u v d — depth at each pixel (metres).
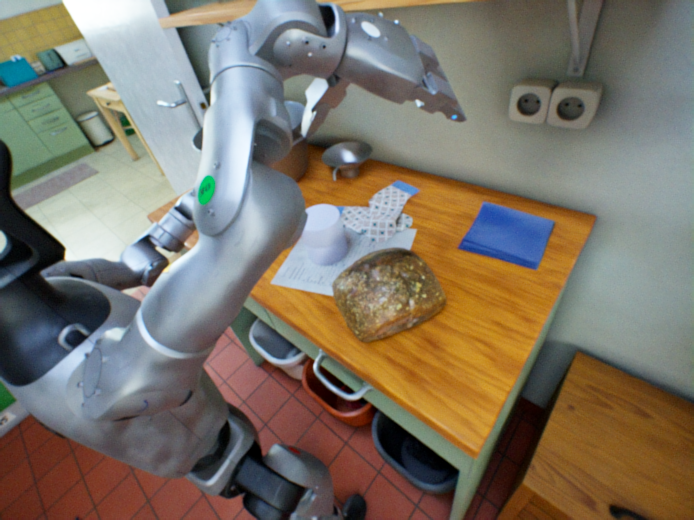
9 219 0.261
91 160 3.996
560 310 0.848
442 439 0.507
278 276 0.681
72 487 1.292
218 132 0.235
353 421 1.179
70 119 3.833
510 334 0.502
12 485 1.334
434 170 0.849
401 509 1.067
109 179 3.465
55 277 0.409
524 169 0.693
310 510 0.653
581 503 0.646
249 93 0.239
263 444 1.288
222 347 1.656
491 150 0.716
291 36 0.258
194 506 1.174
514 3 0.538
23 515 1.242
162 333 0.242
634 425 0.722
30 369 0.289
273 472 0.571
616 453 0.692
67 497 1.267
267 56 0.272
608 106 0.538
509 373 0.460
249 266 0.233
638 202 0.591
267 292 0.655
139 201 2.971
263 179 0.228
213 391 0.448
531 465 0.704
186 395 0.301
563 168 0.641
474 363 0.479
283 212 0.233
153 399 0.278
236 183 0.220
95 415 0.261
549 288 0.547
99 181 3.475
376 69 0.292
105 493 1.255
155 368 0.253
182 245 0.637
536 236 0.618
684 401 0.737
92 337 0.309
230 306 0.248
